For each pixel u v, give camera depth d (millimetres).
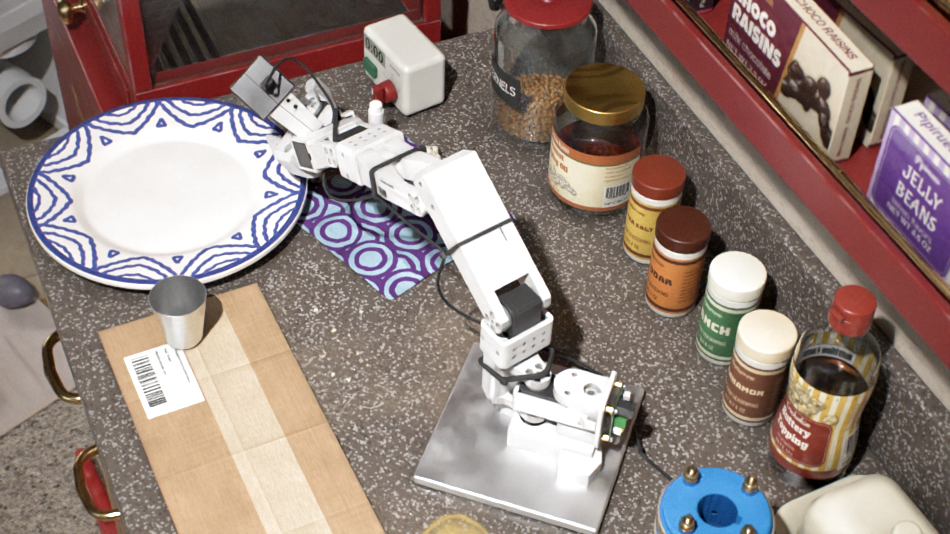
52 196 1418
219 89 1667
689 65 1147
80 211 1416
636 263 1414
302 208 1419
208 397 1274
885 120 1058
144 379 1286
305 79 1594
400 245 1415
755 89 1118
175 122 1505
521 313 1165
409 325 1348
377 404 1281
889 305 1211
